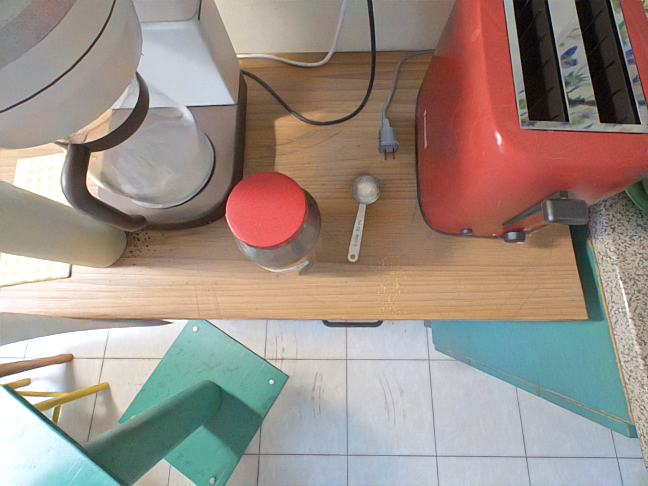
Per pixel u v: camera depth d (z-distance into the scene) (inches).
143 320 16.26
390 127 16.57
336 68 18.65
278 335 48.06
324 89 18.25
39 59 6.10
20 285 15.35
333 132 17.44
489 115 9.09
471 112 9.88
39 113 6.78
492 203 10.89
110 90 7.82
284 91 18.26
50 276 15.31
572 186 9.31
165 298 15.05
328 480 42.70
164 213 14.51
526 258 15.29
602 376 15.55
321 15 16.80
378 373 46.32
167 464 43.56
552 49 9.75
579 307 14.60
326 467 43.13
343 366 46.67
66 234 12.29
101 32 6.88
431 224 15.13
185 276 15.33
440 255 15.40
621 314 14.50
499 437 43.77
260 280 15.21
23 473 18.51
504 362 24.73
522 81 9.22
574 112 8.90
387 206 16.16
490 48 9.63
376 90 18.16
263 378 45.92
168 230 16.01
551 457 43.00
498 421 44.31
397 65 18.36
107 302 15.05
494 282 14.99
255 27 17.53
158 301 15.02
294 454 43.63
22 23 5.56
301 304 14.86
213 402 42.44
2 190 10.03
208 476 42.62
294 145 17.25
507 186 9.68
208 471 42.79
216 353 46.99
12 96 6.23
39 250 11.69
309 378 46.30
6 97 6.18
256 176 10.66
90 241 13.51
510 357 23.86
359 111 17.29
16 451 18.84
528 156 8.64
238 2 16.09
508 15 9.93
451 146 11.37
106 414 45.43
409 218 15.96
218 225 16.04
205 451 43.45
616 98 9.64
